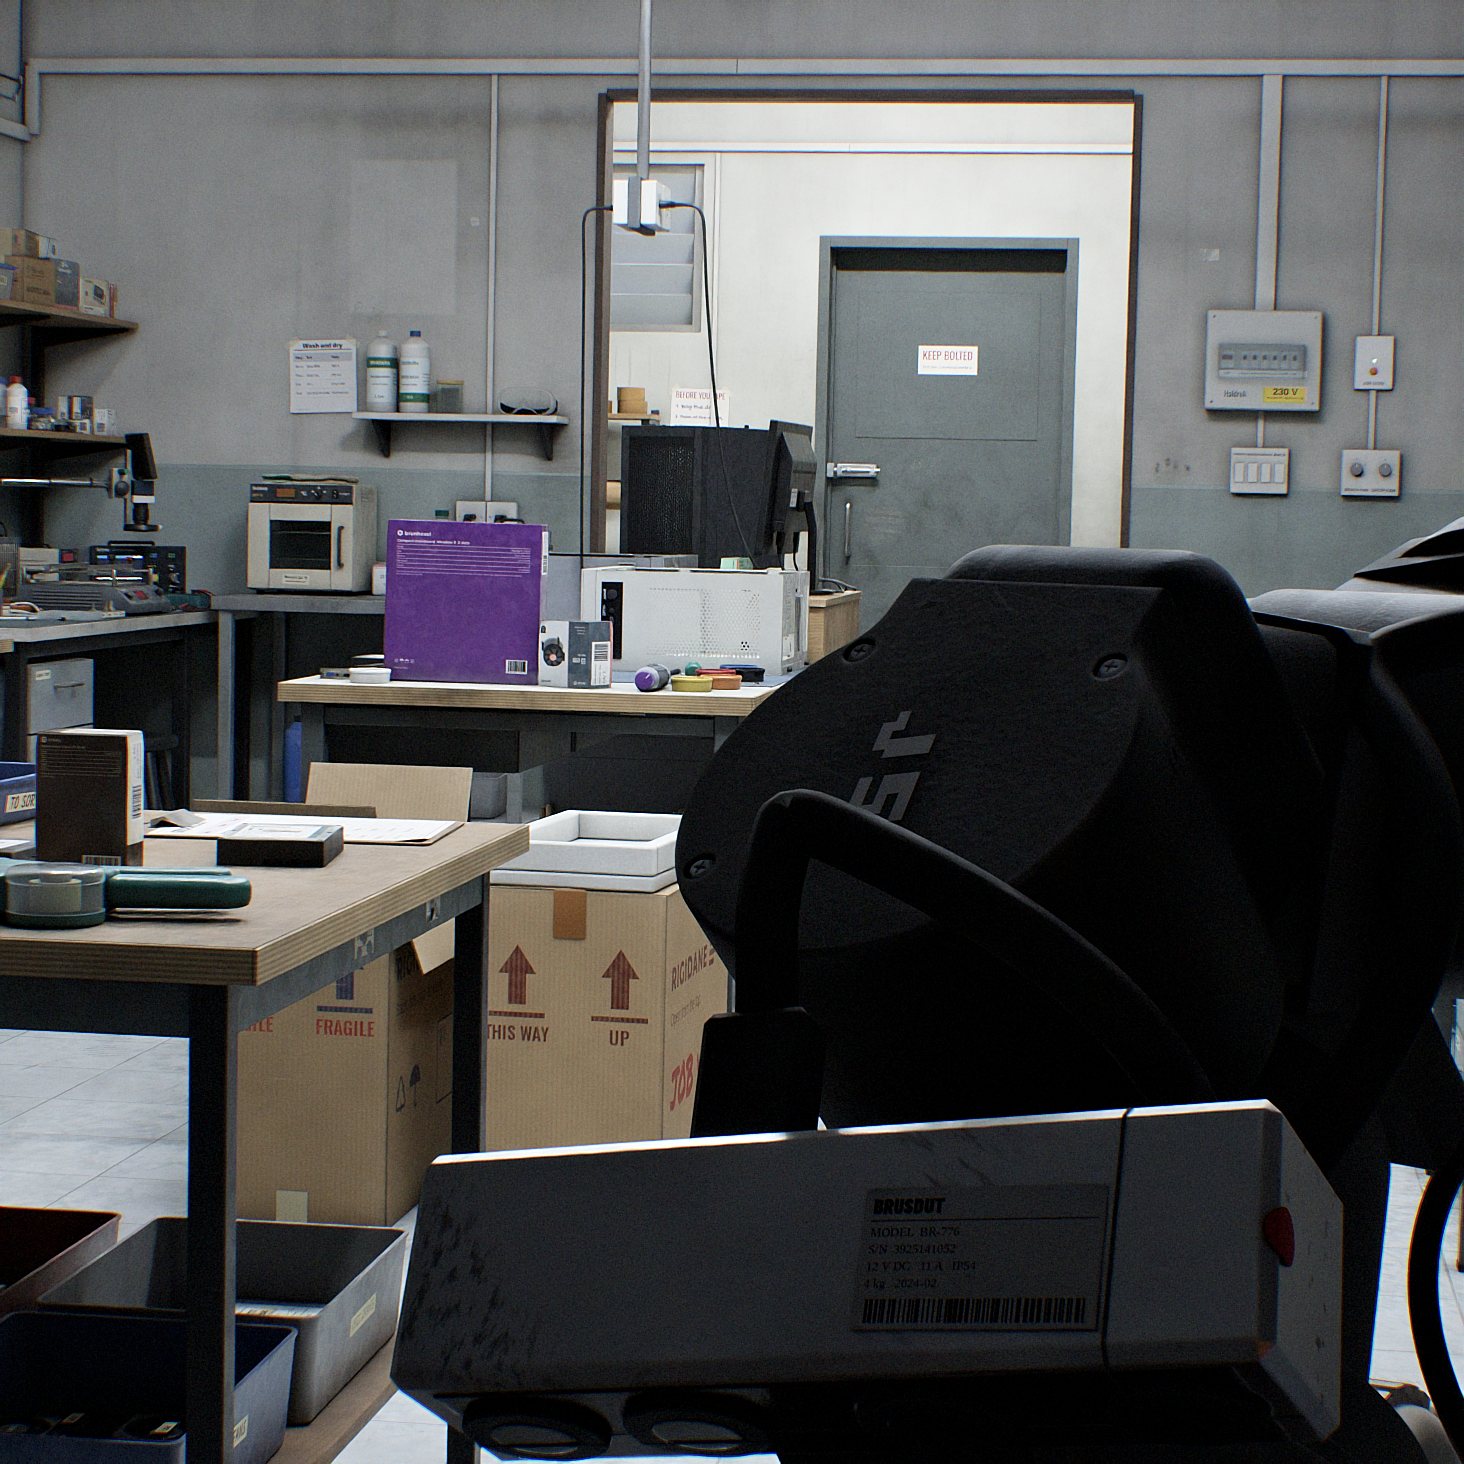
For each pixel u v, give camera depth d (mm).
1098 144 11072
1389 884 412
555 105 8640
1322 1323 293
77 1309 3044
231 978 2458
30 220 8883
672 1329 302
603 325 8674
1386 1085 350
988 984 339
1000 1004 341
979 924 326
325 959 2782
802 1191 303
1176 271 8424
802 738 371
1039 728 352
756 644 5743
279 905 2712
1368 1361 380
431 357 8741
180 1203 4863
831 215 11242
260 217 8785
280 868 2980
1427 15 8282
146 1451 2606
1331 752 380
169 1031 2509
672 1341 301
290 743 8590
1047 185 11122
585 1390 305
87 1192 4925
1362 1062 349
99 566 7877
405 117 8704
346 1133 4698
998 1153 297
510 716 5230
